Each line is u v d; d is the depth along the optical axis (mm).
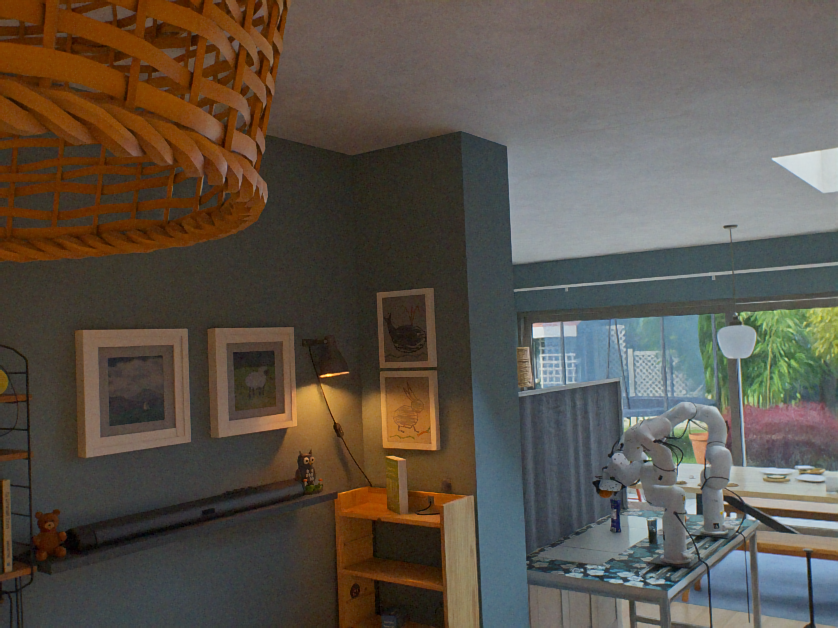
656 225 5917
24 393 2185
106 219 2413
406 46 2139
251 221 416
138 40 259
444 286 3062
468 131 3035
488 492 3036
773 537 5254
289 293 3006
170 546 2529
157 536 2287
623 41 2170
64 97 237
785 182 4386
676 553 3424
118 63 2174
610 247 7275
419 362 3095
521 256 7736
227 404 2699
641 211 5207
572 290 8197
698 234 6578
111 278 2415
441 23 1995
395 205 3202
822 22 2095
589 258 8089
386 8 1892
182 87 521
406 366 3132
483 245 3105
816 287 6863
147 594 2454
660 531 4082
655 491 3490
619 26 2063
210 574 2647
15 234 541
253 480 2816
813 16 2052
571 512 4125
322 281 3154
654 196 4656
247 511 2587
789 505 6177
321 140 3075
